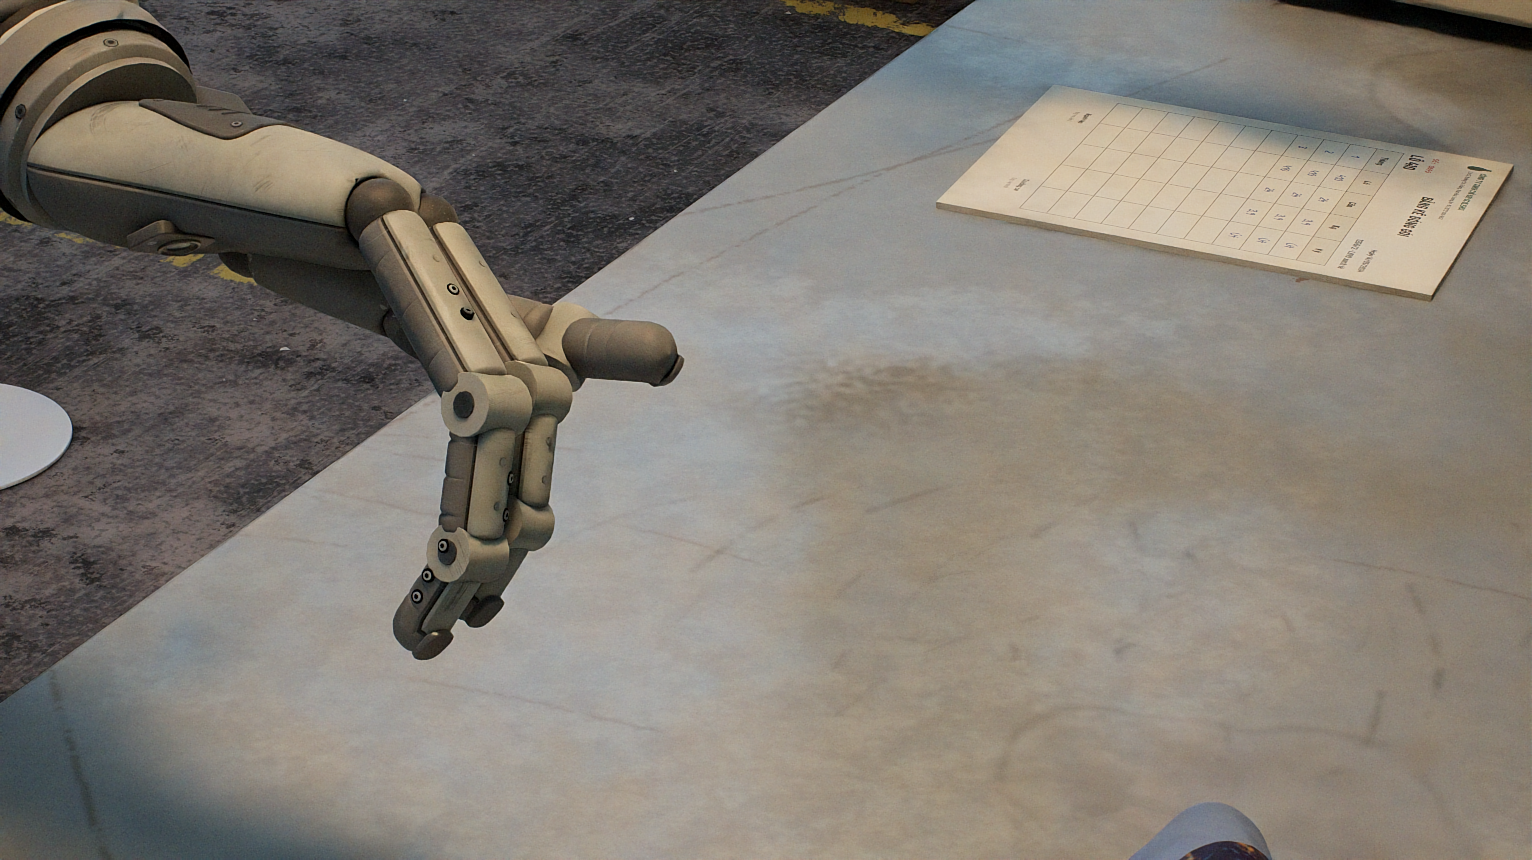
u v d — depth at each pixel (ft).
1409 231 4.591
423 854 3.255
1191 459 4.010
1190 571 3.772
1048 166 4.766
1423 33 5.297
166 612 3.649
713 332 4.291
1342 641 3.643
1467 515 3.900
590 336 2.834
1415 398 4.164
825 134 4.880
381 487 3.909
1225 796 3.371
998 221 4.617
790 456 3.997
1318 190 4.709
